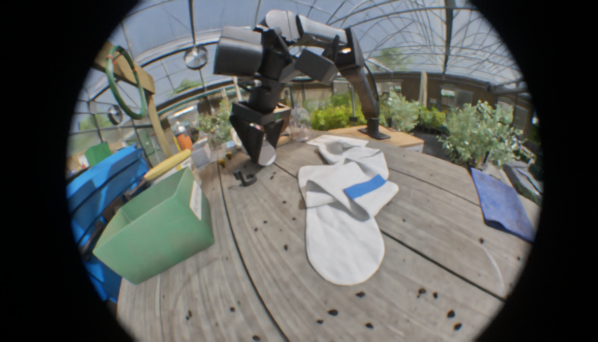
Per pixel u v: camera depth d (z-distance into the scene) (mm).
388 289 62
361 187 149
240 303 66
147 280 55
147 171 359
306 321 55
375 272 77
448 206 101
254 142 229
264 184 214
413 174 169
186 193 107
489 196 74
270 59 145
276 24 122
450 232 76
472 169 123
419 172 170
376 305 55
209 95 4557
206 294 67
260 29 111
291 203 166
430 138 2361
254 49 118
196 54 1248
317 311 60
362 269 80
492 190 76
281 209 158
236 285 79
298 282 82
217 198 197
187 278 77
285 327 51
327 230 119
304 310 62
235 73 134
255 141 222
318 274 86
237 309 61
